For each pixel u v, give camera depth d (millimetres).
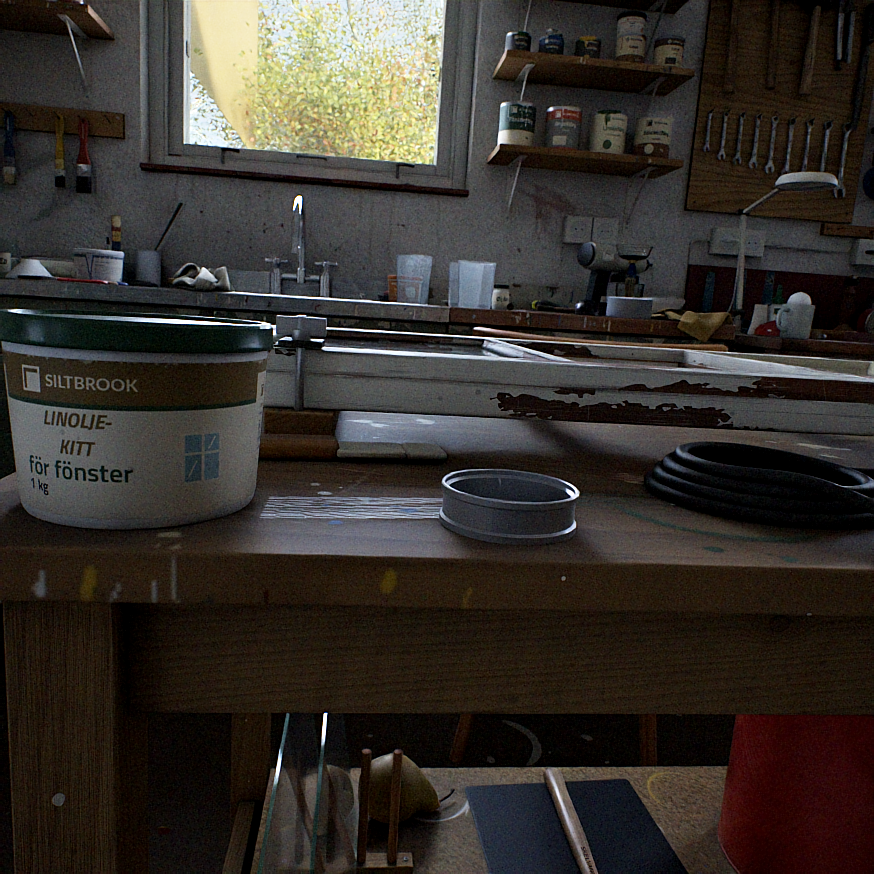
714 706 344
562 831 878
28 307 1648
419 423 587
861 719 719
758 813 802
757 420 510
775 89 2275
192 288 1632
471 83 2284
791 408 511
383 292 2277
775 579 288
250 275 2228
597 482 417
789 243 2395
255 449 321
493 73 2196
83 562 259
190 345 272
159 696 315
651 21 2219
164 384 272
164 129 2222
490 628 325
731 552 303
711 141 2285
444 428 570
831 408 514
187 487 287
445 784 954
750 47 2244
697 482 376
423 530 306
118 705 304
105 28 2006
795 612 292
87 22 1952
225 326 283
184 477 285
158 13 2160
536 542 296
